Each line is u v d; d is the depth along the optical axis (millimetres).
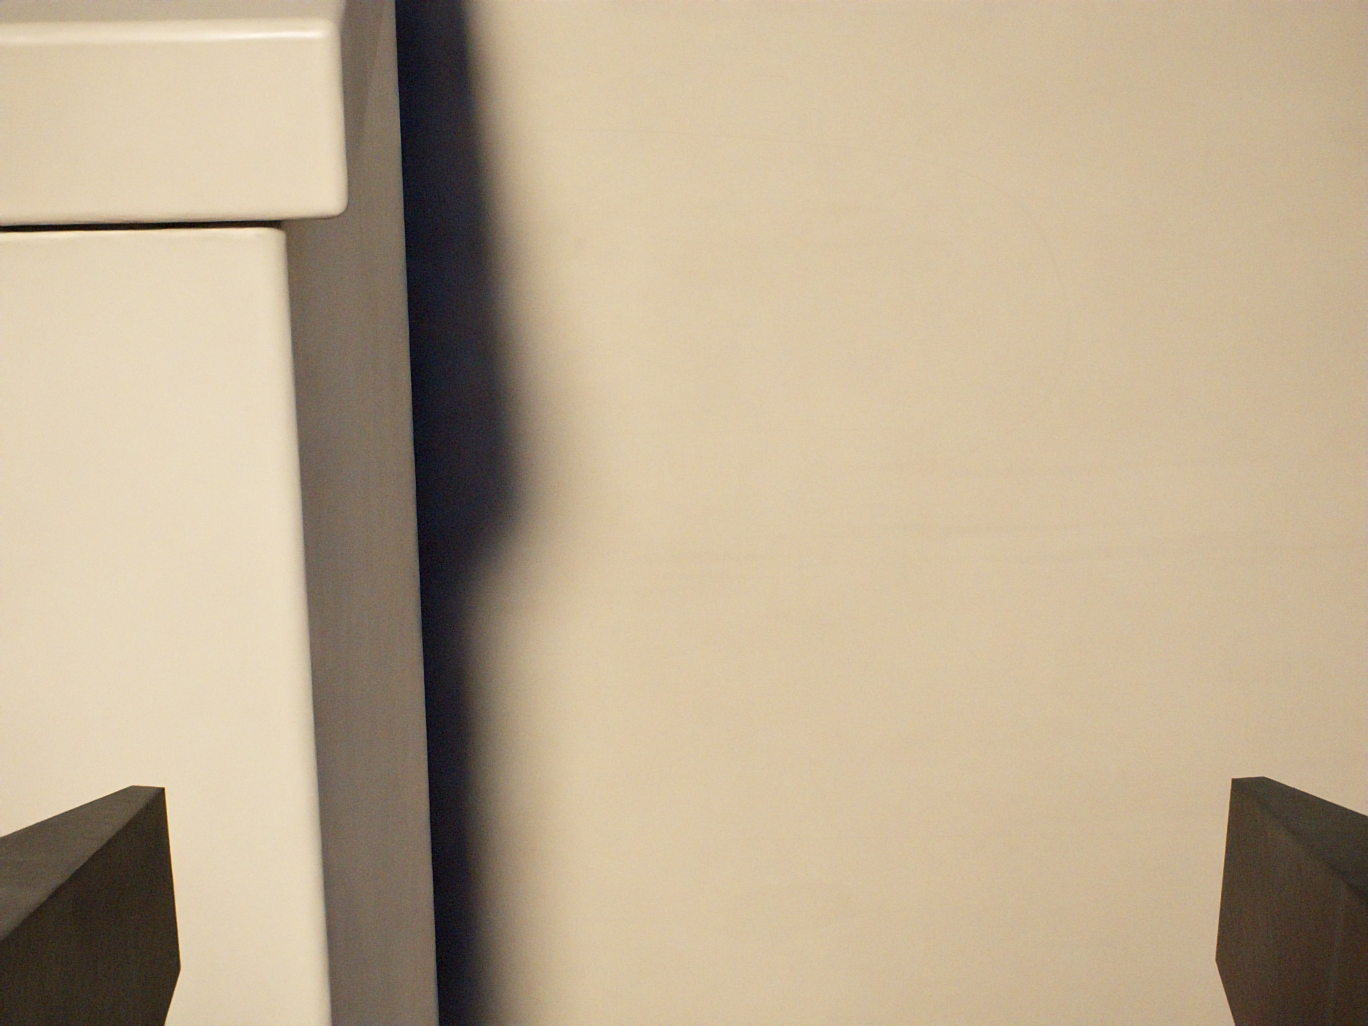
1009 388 862
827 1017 937
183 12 457
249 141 459
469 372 853
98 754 501
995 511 876
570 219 837
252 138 458
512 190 834
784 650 889
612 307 848
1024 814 913
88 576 489
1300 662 898
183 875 511
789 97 827
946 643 891
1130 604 889
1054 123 833
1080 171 839
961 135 833
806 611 885
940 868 919
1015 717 901
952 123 832
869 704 897
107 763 502
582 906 918
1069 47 826
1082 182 840
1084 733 904
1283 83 832
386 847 679
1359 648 898
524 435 861
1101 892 925
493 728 895
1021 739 904
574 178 833
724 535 875
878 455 868
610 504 870
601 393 857
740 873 917
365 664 626
